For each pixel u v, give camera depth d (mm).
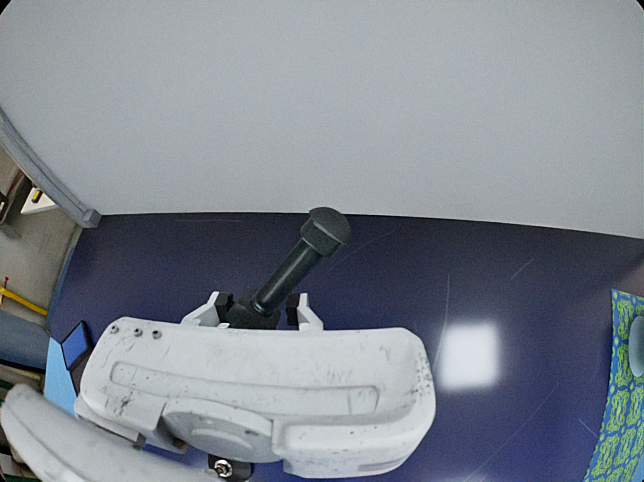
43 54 132
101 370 103
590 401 230
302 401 107
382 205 418
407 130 283
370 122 281
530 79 181
